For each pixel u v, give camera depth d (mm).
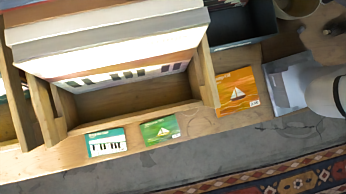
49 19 375
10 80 459
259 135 1534
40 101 465
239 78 742
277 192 1568
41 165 703
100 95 692
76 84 578
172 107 591
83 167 1425
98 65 476
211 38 731
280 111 762
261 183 1551
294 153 1568
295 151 1568
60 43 377
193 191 1504
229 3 698
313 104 493
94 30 383
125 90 699
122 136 707
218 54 741
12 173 695
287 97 684
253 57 754
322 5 770
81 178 1428
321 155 1588
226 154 1517
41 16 370
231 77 739
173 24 394
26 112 496
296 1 735
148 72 623
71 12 375
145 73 626
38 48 374
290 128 1554
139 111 679
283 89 690
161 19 393
